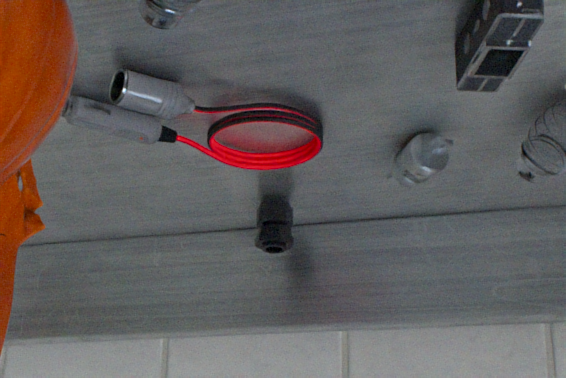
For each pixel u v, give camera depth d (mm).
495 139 800
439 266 909
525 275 884
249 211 944
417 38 686
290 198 914
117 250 1011
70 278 1017
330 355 935
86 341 1005
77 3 671
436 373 902
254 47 705
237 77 740
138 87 725
